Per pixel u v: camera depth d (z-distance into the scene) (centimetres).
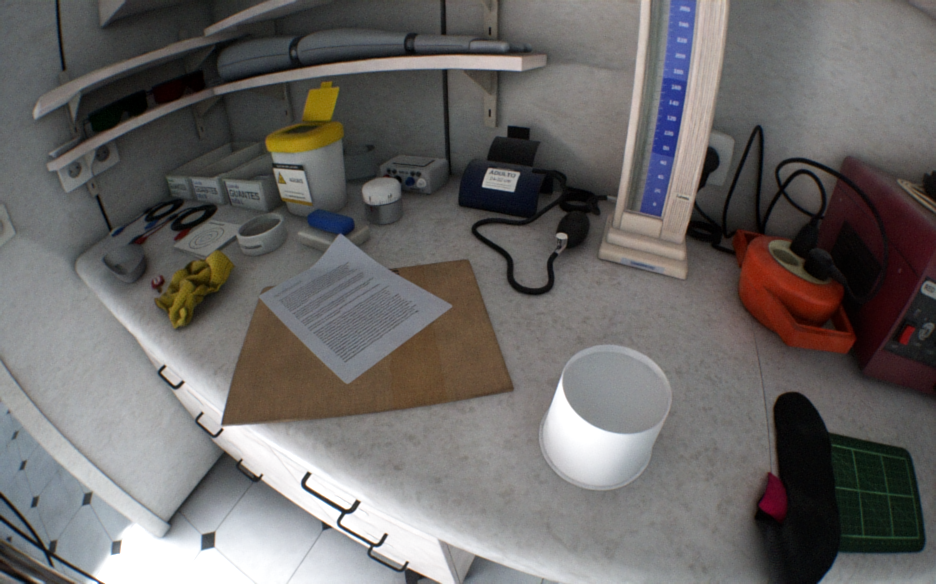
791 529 19.1
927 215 22.7
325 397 32.7
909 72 26.3
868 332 30.7
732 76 44.5
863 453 23.9
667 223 47.8
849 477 22.4
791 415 29.1
